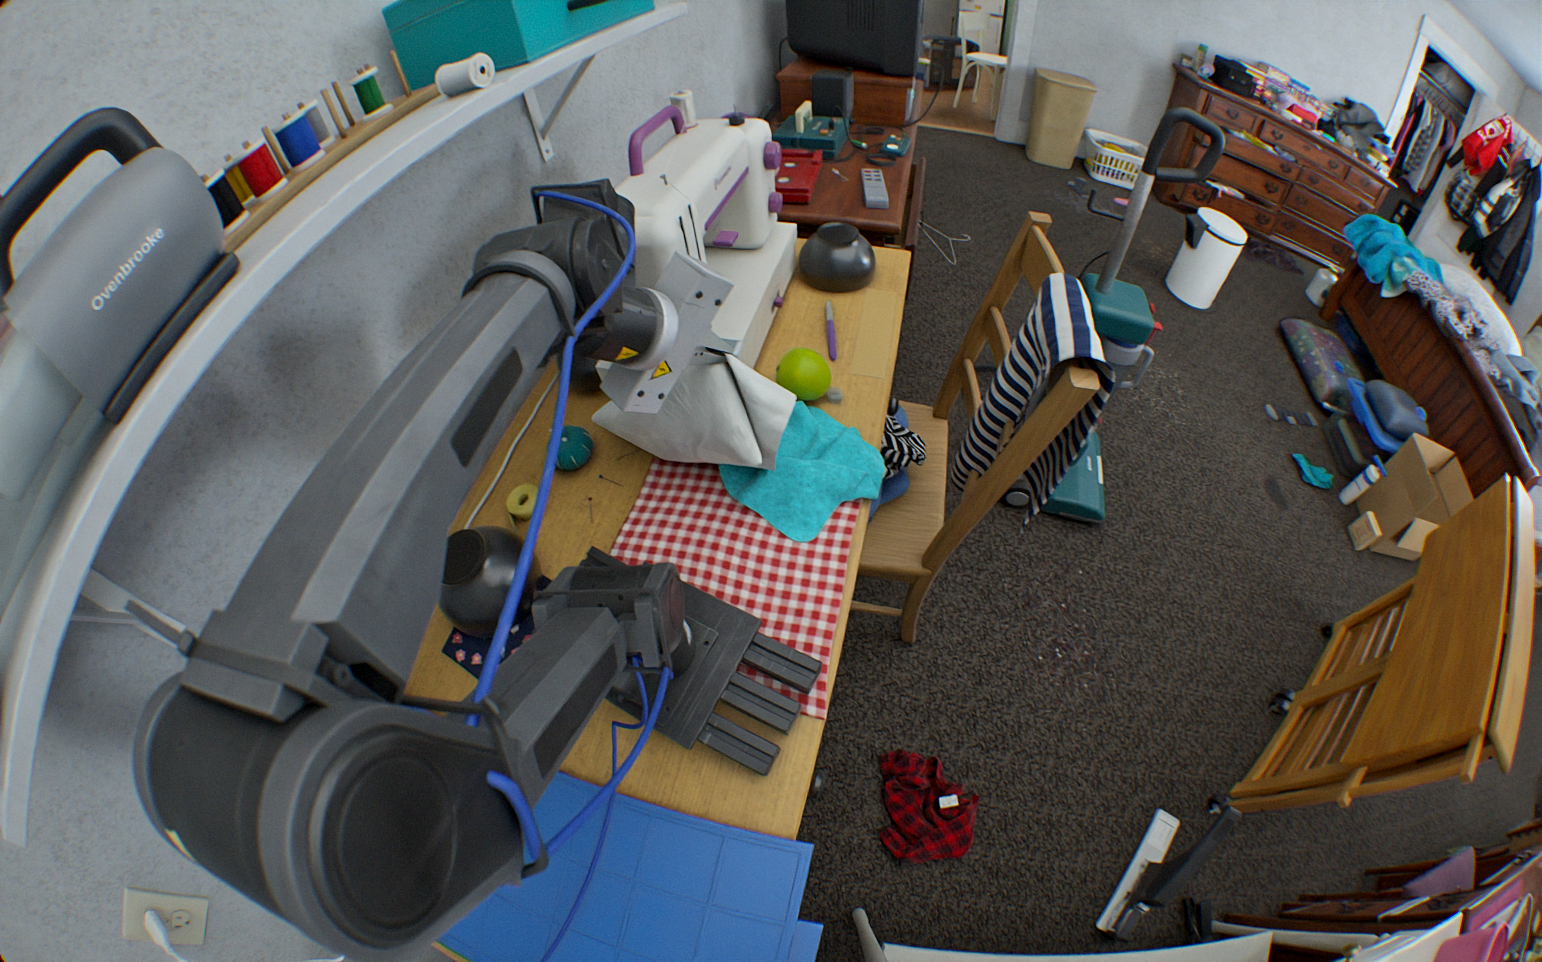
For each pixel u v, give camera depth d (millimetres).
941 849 915
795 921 341
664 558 559
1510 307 1093
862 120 1332
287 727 68
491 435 170
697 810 416
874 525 922
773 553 555
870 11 1070
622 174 846
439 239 504
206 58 153
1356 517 1267
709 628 469
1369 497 1223
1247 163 2050
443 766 98
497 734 124
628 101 786
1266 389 1634
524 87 332
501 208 589
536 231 241
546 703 195
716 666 454
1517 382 676
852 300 785
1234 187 2175
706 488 605
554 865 365
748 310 648
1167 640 1157
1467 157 973
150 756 52
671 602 346
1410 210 1845
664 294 385
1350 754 486
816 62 1351
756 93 1375
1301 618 1114
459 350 165
